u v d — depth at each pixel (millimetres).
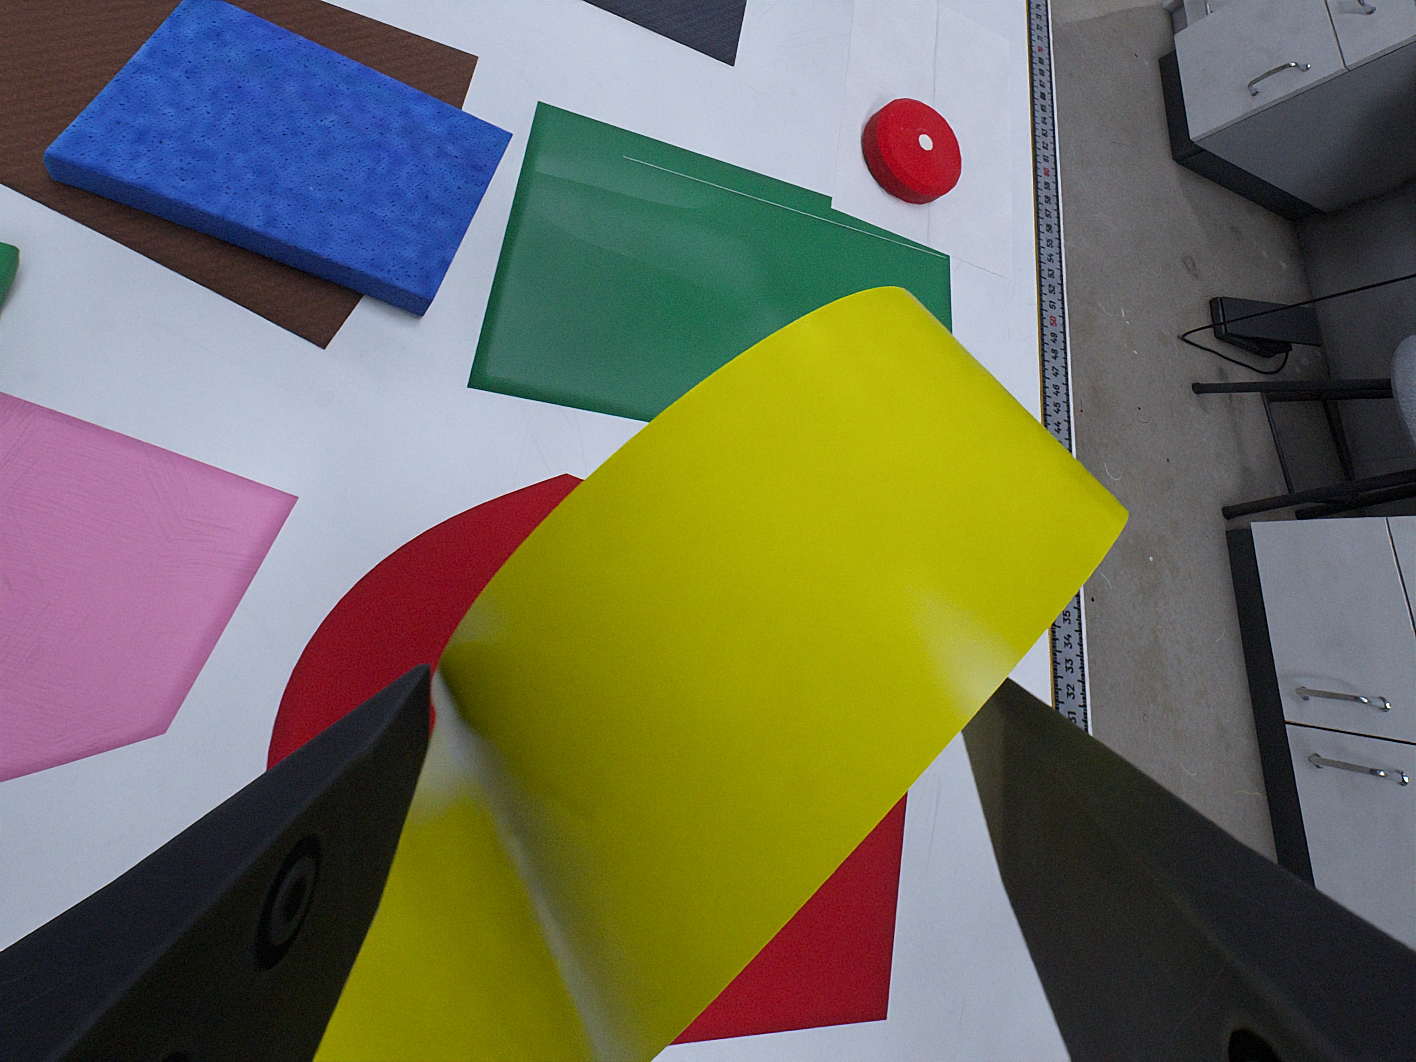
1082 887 78
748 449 95
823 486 93
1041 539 94
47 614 243
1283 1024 57
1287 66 1921
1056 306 491
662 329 368
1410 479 1539
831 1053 291
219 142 289
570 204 372
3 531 245
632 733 85
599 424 339
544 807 89
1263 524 1646
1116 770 82
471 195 325
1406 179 2148
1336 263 2268
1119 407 1758
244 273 299
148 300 284
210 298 292
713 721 82
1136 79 2313
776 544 89
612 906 83
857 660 83
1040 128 553
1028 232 508
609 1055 84
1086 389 1733
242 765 249
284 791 79
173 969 62
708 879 78
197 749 246
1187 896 66
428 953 127
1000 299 474
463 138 333
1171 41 2492
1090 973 77
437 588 289
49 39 301
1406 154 2061
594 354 349
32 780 230
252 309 296
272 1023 73
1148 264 2002
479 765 98
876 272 439
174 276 290
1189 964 65
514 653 93
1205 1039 64
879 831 326
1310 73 1907
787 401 99
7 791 227
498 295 340
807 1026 290
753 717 82
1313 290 2296
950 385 110
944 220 477
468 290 336
